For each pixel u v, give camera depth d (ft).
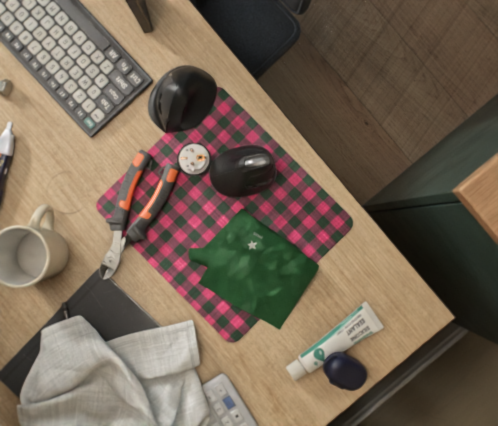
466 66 5.477
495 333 4.170
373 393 5.277
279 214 3.011
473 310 4.243
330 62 5.474
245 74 3.031
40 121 3.024
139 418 2.917
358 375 2.888
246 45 3.946
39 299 3.006
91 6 3.036
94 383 2.917
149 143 3.023
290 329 3.006
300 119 5.463
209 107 3.005
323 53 5.476
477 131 3.971
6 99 3.026
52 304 3.006
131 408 2.945
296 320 3.007
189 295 3.002
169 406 2.861
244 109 3.021
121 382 2.860
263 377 3.001
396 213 4.117
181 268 3.005
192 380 2.948
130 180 2.942
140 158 2.945
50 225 2.931
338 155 5.458
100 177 3.019
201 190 3.012
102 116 2.978
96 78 2.982
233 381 3.000
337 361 2.853
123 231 3.008
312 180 3.015
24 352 2.959
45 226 2.932
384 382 5.314
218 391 2.948
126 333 2.962
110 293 2.965
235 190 2.910
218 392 2.948
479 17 5.486
